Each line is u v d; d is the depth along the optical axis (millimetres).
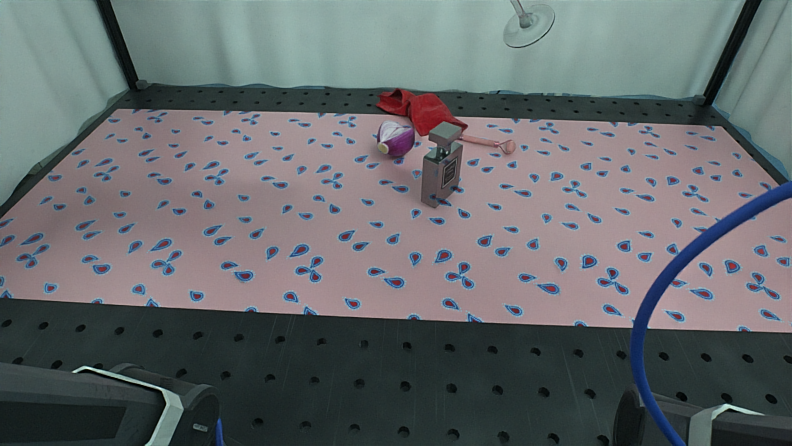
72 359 523
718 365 519
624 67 1013
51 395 225
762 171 823
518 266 639
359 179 797
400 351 536
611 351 535
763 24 887
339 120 958
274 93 1059
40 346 535
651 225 707
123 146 880
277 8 963
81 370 317
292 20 988
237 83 1086
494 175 808
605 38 976
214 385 501
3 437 201
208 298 593
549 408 482
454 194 765
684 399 495
